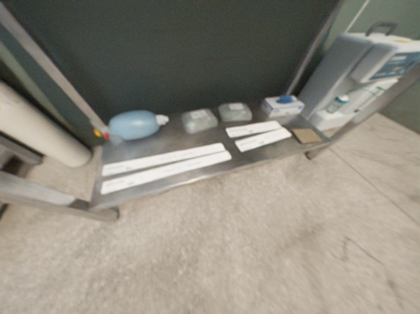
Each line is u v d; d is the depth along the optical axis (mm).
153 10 465
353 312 445
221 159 569
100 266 487
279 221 616
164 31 517
